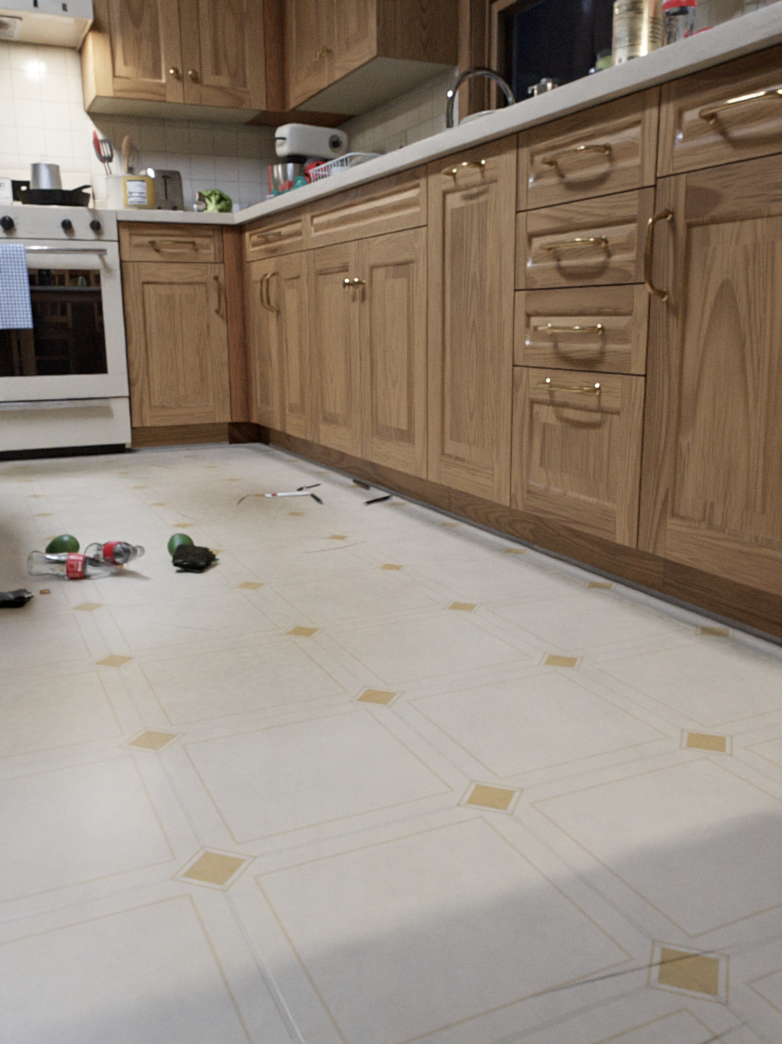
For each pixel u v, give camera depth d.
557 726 1.177
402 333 2.431
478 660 1.407
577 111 1.689
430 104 3.434
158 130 4.034
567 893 0.836
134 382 3.598
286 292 3.232
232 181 4.208
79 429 3.520
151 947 0.769
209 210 3.798
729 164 1.390
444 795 1.009
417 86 3.510
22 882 0.860
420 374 2.358
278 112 3.944
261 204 3.285
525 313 1.901
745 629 1.522
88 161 3.940
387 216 2.448
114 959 0.755
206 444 3.830
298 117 4.045
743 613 1.525
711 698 1.259
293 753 1.110
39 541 2.194
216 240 3.623
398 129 3.689
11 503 2.657
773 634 1.472
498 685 1.310
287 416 3.357
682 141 1.464
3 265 3.228
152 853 0.904
